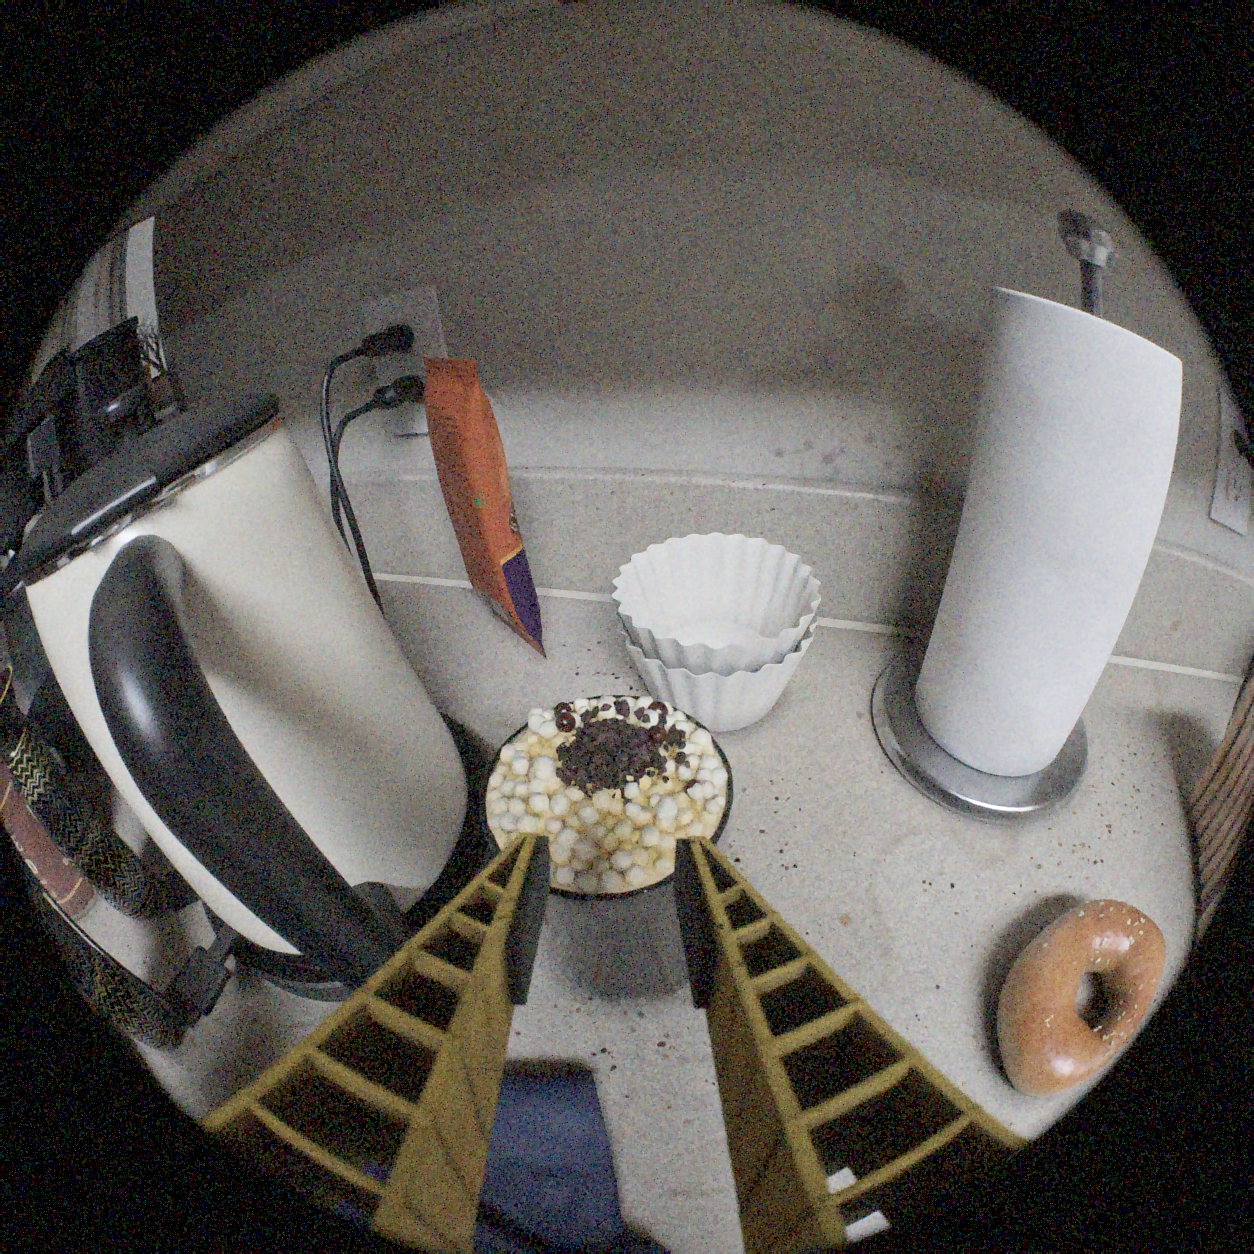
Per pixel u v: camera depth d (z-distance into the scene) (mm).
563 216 278
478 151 256
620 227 275
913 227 223
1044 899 193
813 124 201
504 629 405
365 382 389
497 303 325
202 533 117
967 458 295
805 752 290
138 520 101
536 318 326
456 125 244
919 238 226
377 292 337
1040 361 146
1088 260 122
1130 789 224
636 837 139
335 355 380
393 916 166
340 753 166
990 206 194
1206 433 194
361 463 441
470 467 285
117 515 92
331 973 108
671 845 137
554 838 140
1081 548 165
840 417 310
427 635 408
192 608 118
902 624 359
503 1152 134
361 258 321
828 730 301
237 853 80
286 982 176
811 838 248
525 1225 106
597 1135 142
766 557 323
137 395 123
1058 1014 122
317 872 99
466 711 339
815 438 323
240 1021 172
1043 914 187
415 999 51
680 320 303
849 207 229
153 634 73
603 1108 157
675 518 366
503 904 65
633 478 358
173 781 69
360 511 447
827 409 309
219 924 196
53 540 84
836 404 306
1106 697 283
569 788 148
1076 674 195
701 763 156
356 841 174
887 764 276
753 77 189
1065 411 146
